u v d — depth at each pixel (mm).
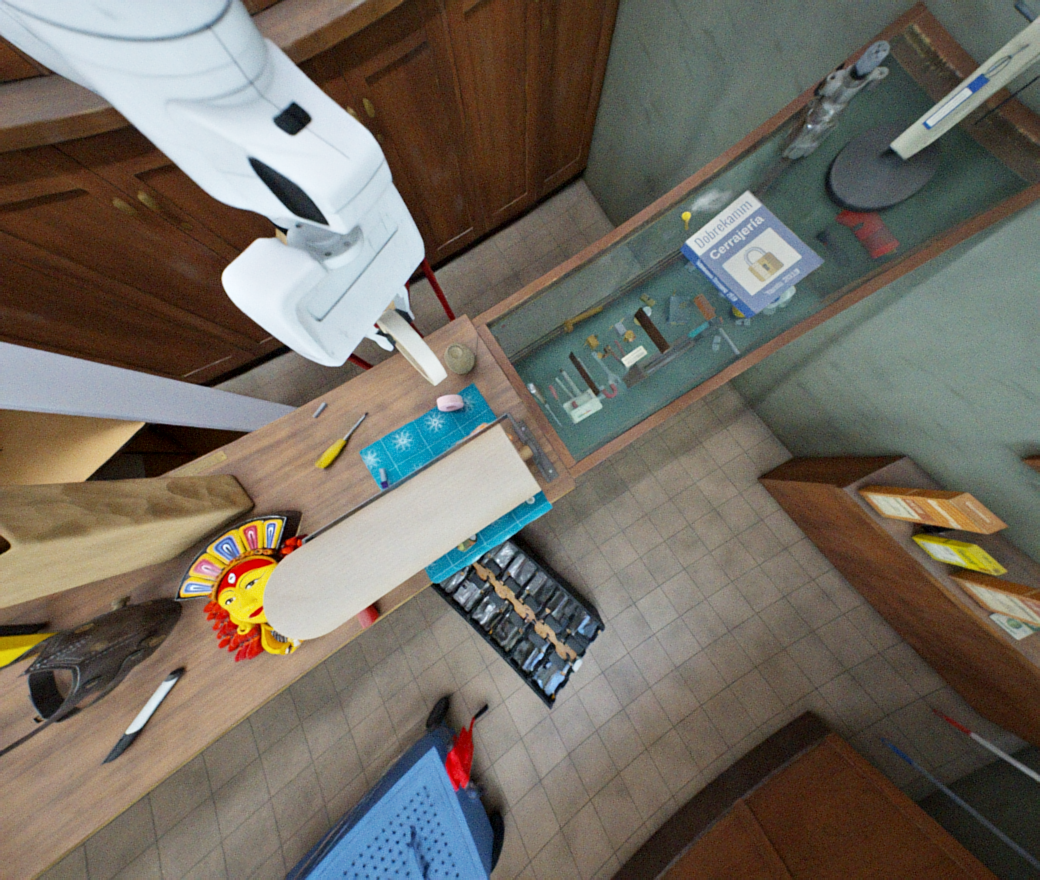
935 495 1006
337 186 152
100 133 857
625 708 1420
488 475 336
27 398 771
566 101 1369
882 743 1415
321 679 1449
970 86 604
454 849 1214
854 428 1257
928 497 1009
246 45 145
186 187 985
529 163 1478
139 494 519
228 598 563
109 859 1399
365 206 166
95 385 858
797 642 1456
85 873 1398
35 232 970
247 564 581
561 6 1134
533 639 1319
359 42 925
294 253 200
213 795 1409
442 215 1438
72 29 129
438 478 346
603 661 1444
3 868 589
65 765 601
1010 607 1060
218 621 597
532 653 1320
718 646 1452
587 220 1759
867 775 1231
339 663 1455
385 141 1101
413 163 1201
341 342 244
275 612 319
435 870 1212
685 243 702
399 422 672
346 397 681
